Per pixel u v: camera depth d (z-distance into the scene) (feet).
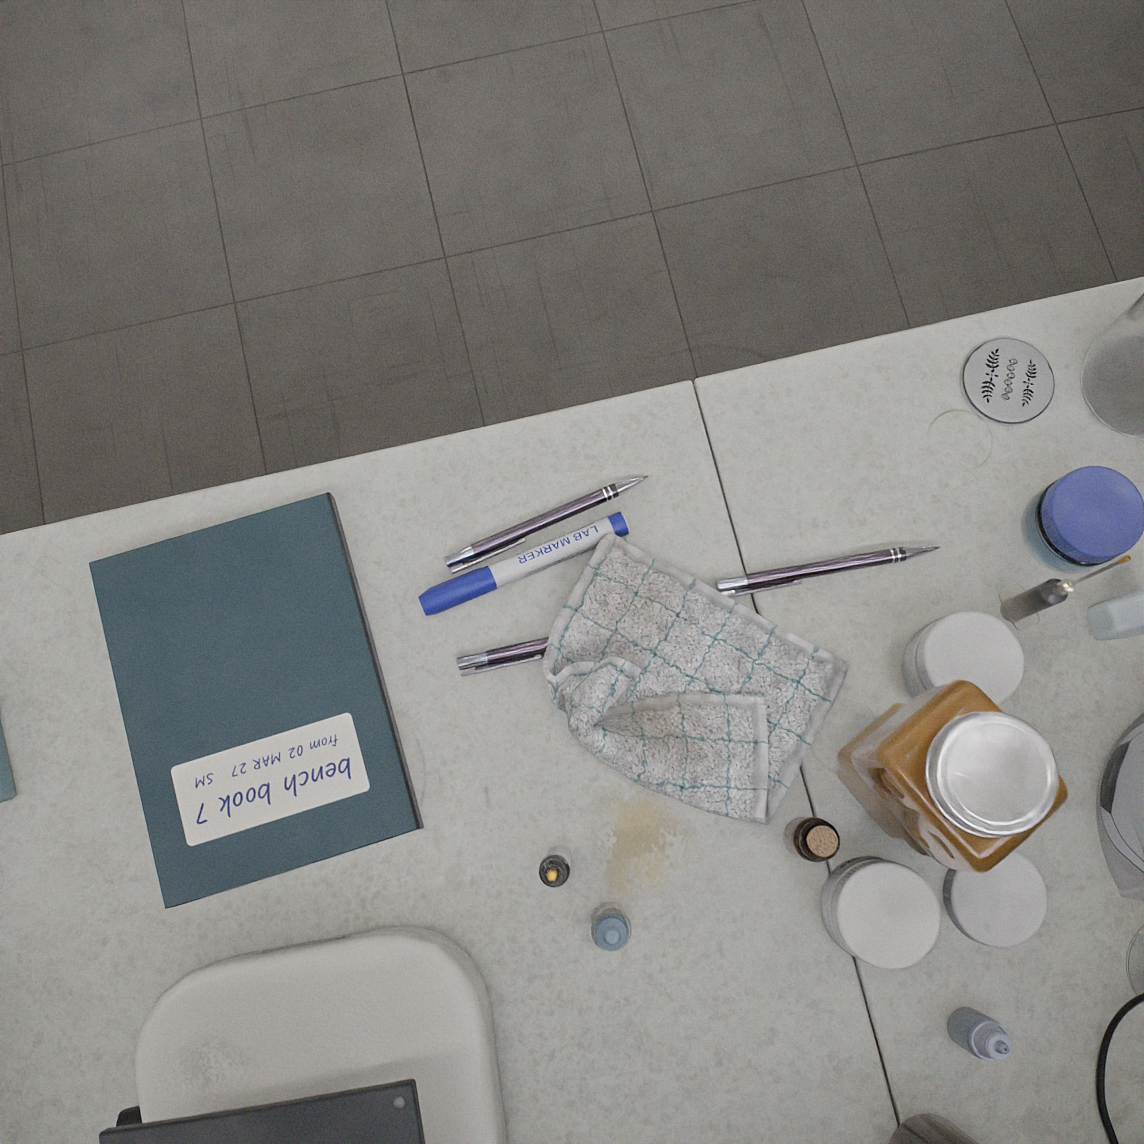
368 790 2.072
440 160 5.700
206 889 2.038
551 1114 1.989
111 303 5.553
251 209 5.655
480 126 5.739
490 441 2.267
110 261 5.603
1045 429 2.255
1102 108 5.716
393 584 2.204
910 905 1.914
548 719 2.141
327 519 2.188
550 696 2.151
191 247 5.613
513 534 2.192
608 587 2.146
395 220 5.630
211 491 2.252
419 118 5.754
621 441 2.263
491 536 2.195
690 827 2.094
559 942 2.053
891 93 5.747
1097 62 5.778
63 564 2.223
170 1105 1.832
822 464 2.246
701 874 2.075
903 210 5.601
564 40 5.843
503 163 5.691
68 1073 2.013
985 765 1.573
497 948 2.052
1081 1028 2.005
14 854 2.101
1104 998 2.016
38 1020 2.034
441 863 2.086
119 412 5.426
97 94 5.818
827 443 2.255
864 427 2.261
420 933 1.951
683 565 2.204
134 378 5.464
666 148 5.696
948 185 5.628
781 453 2.252
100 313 5.542
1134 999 1.889
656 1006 2.026
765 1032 2.014
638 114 5.741
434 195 5.657
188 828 2.062
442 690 2.157
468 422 5.390
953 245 5.555
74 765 2.136
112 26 5.911
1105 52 5.791
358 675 2.120
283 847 2.052
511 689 2.155
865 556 2.172
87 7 5.943
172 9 5.927
